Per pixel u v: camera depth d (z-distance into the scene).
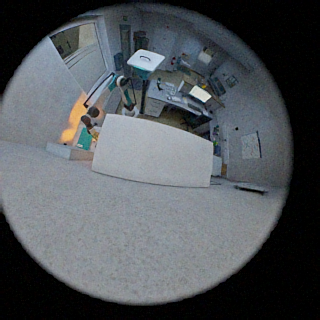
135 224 0.081
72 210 0.065
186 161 0.326
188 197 0.197
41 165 0.124
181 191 0.254
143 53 0.272
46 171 0.116
